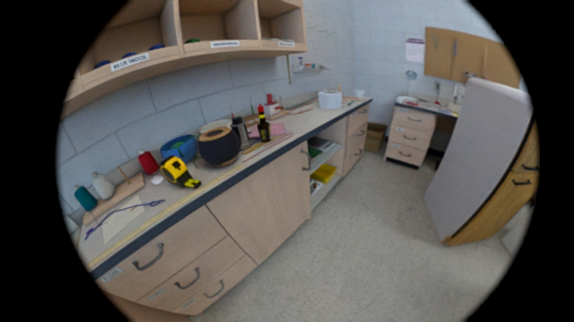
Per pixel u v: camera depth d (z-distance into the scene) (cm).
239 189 49.7
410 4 86.8
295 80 101.8
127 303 20.9
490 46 55.6
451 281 49.2
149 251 27.6
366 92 187.8
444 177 85.6
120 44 24.4
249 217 57.5
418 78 135.7
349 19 131.1
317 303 60.1
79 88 12.6
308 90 121.4
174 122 56.5
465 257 57.8
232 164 48.5
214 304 57.2
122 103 35.7
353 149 132.2
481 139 50.7
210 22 47.3
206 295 45.8
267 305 59.9
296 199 81.7
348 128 109.3
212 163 44.6
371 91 182.7
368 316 48.8
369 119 206.2
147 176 46.0
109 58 23.7
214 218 44.5
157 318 27.4
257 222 62.3
